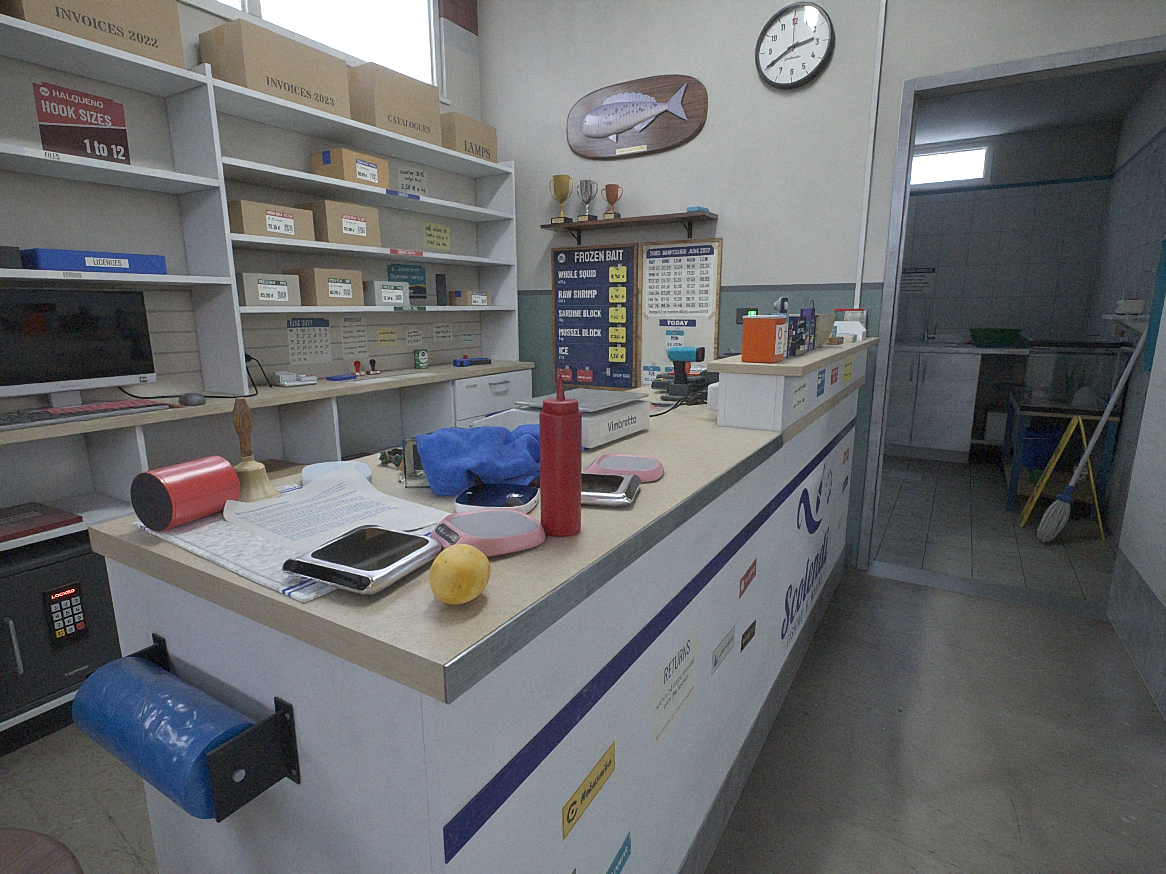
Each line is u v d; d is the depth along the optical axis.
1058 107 4.172
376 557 0.688
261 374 2.593
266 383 2.616
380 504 0.937
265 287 2.342
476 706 0.605
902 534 3.342
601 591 0.808
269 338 2.607
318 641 0.615
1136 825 1.484
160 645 0.823
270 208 2.310
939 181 5.119
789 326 1.601
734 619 1.374
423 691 0.543
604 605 0.819
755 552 1.471
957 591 2.690
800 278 2.836
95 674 0.751
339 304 2.613
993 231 4.945
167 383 2.290
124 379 2.068
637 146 3.104
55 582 1.773
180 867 0.934
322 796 0.683
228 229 2.156
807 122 2.707
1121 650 2.230
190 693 0.710
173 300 2.278
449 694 0.528
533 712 0.696
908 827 1.479
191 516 0.836
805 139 2.723
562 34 3.227
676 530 1.015
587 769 0.827
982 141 4.908
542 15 3.266
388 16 3.053
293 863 0.745
